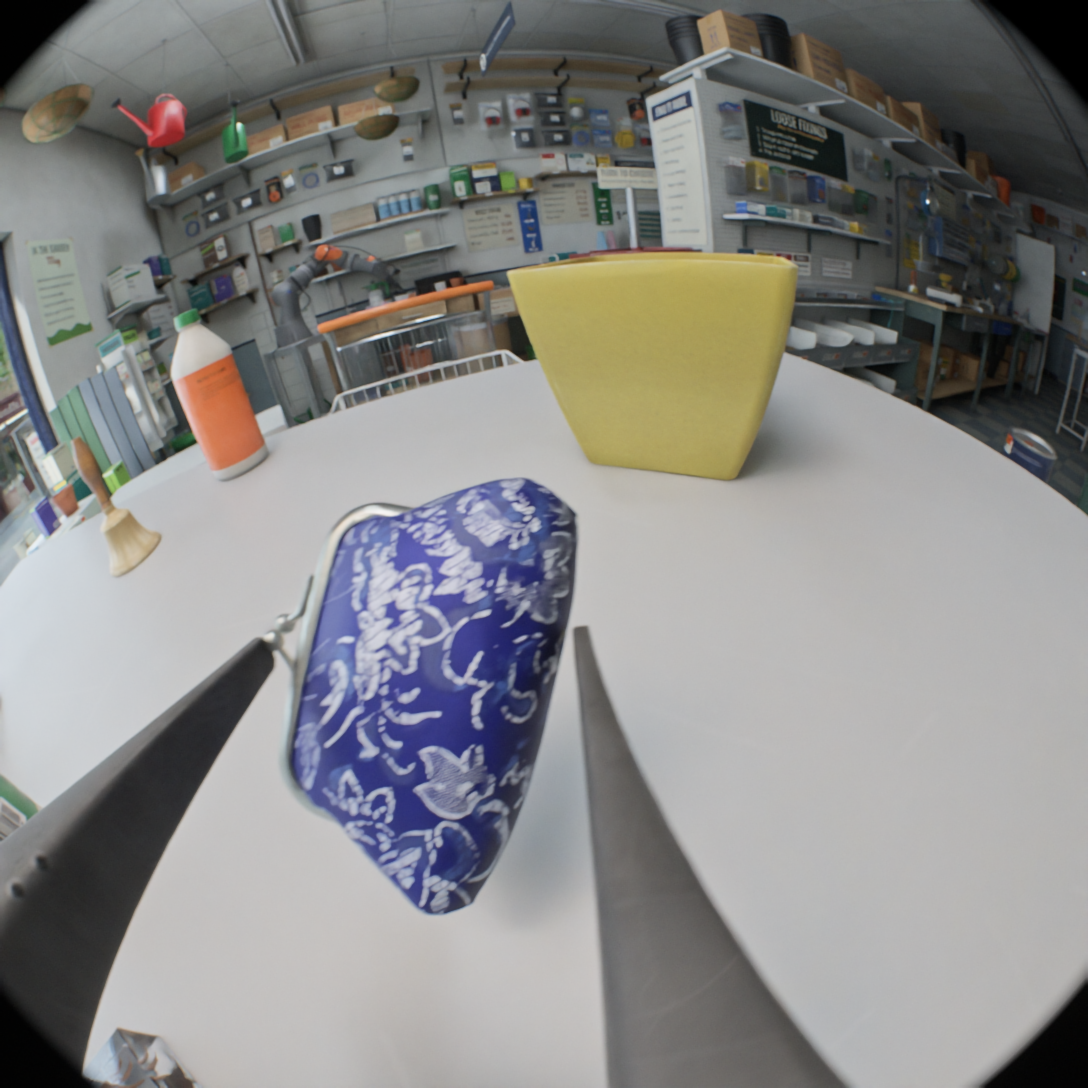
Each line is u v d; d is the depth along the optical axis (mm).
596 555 273
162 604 294
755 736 162
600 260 387
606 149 3036
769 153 1541
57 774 150
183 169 1833
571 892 125
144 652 247
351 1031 78
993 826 88
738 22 870
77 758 164
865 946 78
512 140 2815
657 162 1859
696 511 296
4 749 152
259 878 127
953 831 97
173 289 2579
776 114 1392
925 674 159
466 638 81
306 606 102
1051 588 165
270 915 114
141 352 1684
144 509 493
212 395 428
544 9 1581
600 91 2645
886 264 2104
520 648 84
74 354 1409
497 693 80
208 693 74
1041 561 185
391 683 79
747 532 270
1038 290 2247
